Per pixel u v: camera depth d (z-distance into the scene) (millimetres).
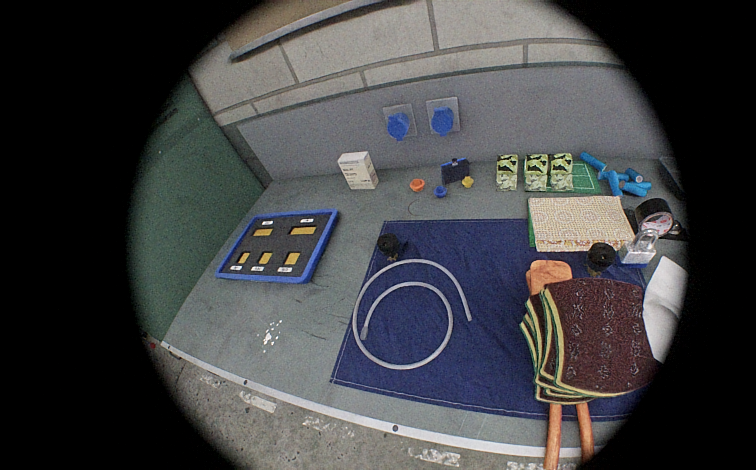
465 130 655
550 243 478
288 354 463
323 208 745
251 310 554
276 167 895
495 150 682
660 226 428
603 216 481
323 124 721
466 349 399
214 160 799
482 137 660
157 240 626
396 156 763
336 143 767
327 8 478
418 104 624
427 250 550
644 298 357
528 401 330
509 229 535
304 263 583
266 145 820
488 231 544
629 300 253
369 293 511
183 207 704
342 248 616
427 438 330
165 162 634
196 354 505
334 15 487
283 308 538
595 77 476
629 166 575
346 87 639
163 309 637
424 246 559
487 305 438
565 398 287
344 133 733
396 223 628
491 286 460
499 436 312
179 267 694
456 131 662
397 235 600
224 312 569
